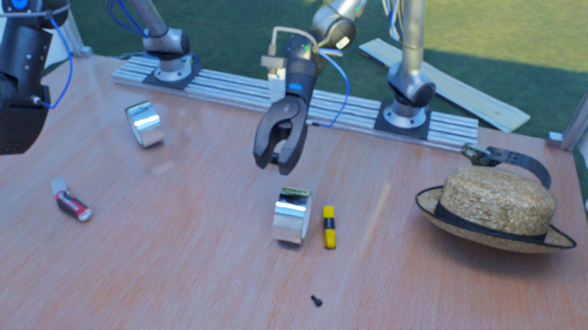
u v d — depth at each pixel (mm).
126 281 787
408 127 1039
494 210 720
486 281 781
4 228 880
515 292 764
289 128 738
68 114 1164
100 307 750
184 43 1157
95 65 1352
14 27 634
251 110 1166
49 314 741
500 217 722
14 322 731
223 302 755
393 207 912
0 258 826
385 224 879
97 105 1193
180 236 861
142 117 993
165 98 1215
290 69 781
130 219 894
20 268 810
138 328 722
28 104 682
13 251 838
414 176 979
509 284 776
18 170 1005
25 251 838
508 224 721
